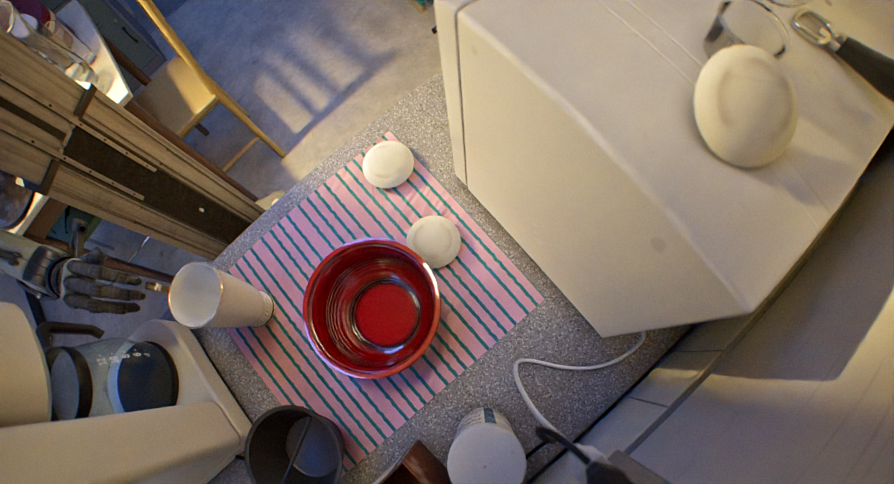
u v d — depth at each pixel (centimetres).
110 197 56.7
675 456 28.0
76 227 34.0
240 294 37.0
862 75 18.9
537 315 45.4
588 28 19.5
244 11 148.6
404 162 45.2
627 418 39.1
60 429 19.7
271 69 145.4
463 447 31.6
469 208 46.4
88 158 48.6
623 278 28.4
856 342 20.4
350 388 44.7
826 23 19.1
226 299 34.3
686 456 26.9
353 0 148.1
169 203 72.3
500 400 44.7
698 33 19.6
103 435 23.4
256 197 139.5
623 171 19.3
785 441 19.8
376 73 144.6
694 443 27.4
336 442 38.0
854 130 19.2
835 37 18.5
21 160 37.7
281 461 42.2
